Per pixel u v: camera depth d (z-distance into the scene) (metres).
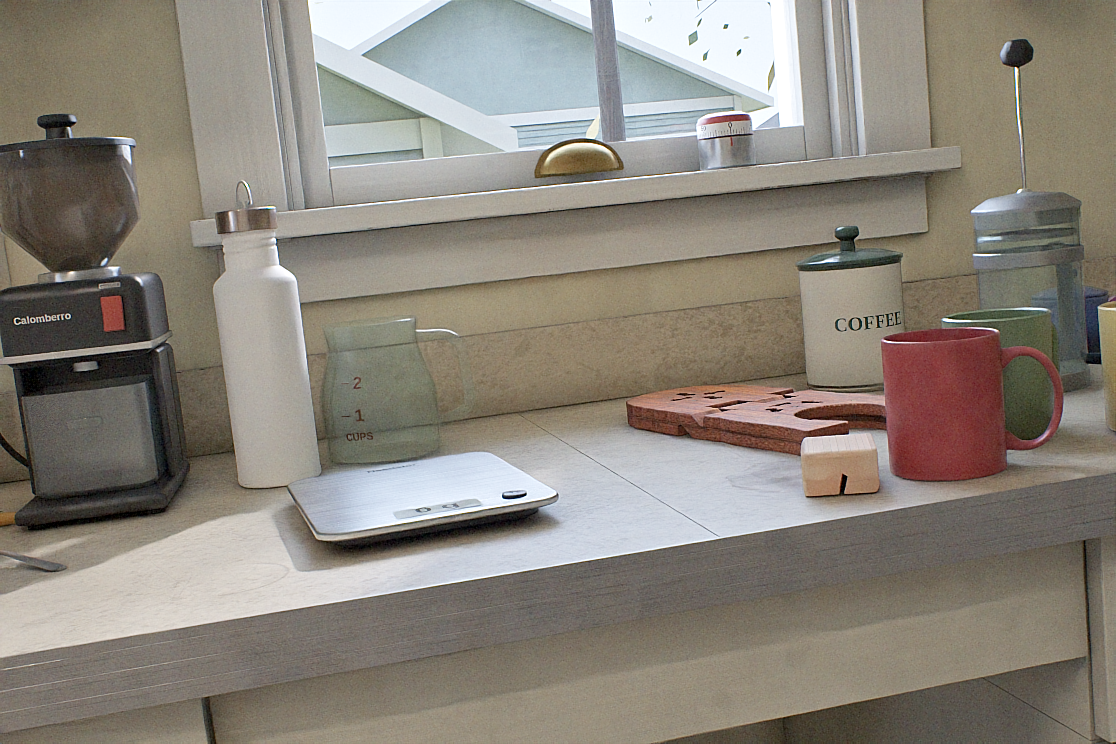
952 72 1.501
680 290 1.449
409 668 0.794
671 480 0.976
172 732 0.749
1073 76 1.539
